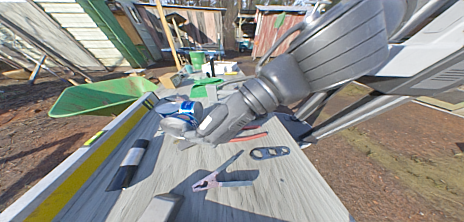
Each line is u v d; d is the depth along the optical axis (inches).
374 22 2.49
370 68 2.99
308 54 3.21
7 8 84.70
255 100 4.10
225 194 6.57
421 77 11.45
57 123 52.07
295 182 7.12
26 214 4.72
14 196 26.39
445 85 11.74
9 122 52.82
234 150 9.17
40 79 109.08
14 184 30.13
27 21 91.76
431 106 64.69
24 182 30.55
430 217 24.53
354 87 91.14
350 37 2.65
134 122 11.26
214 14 156.95
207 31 174.25
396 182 30.54
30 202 4.85
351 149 39.69
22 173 32.62
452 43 9.32
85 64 126.17
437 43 9.47
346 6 2.44
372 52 2.78
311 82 3.84
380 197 27.65
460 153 37.04
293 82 3.72
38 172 32.86
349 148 40.05
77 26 97.37
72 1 84.40
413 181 30.75
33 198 4.95
